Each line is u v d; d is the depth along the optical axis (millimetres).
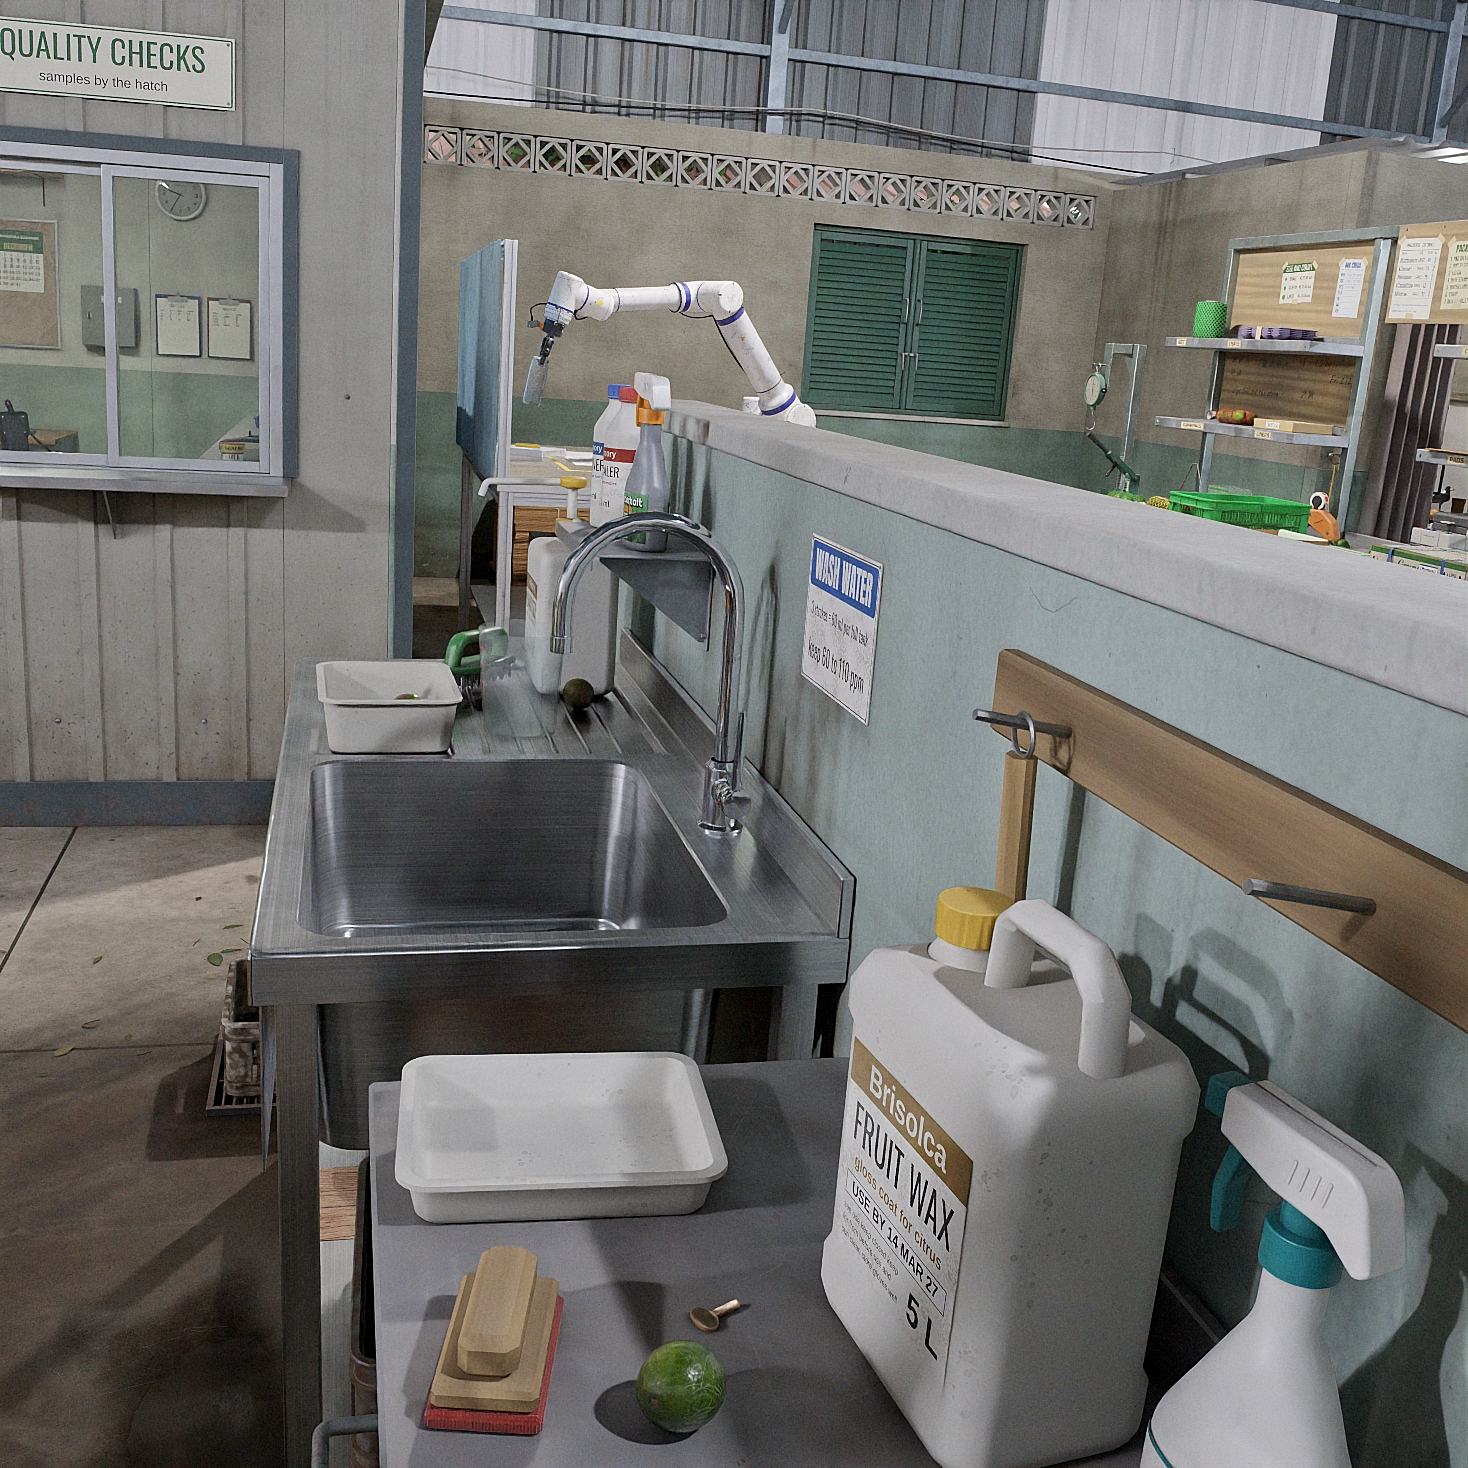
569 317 5254
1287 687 745
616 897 1944
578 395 8353
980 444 9030
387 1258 891
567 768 1912
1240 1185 623
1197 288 7931
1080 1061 701
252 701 4041
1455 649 614
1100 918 932
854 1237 837
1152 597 851
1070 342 8999
